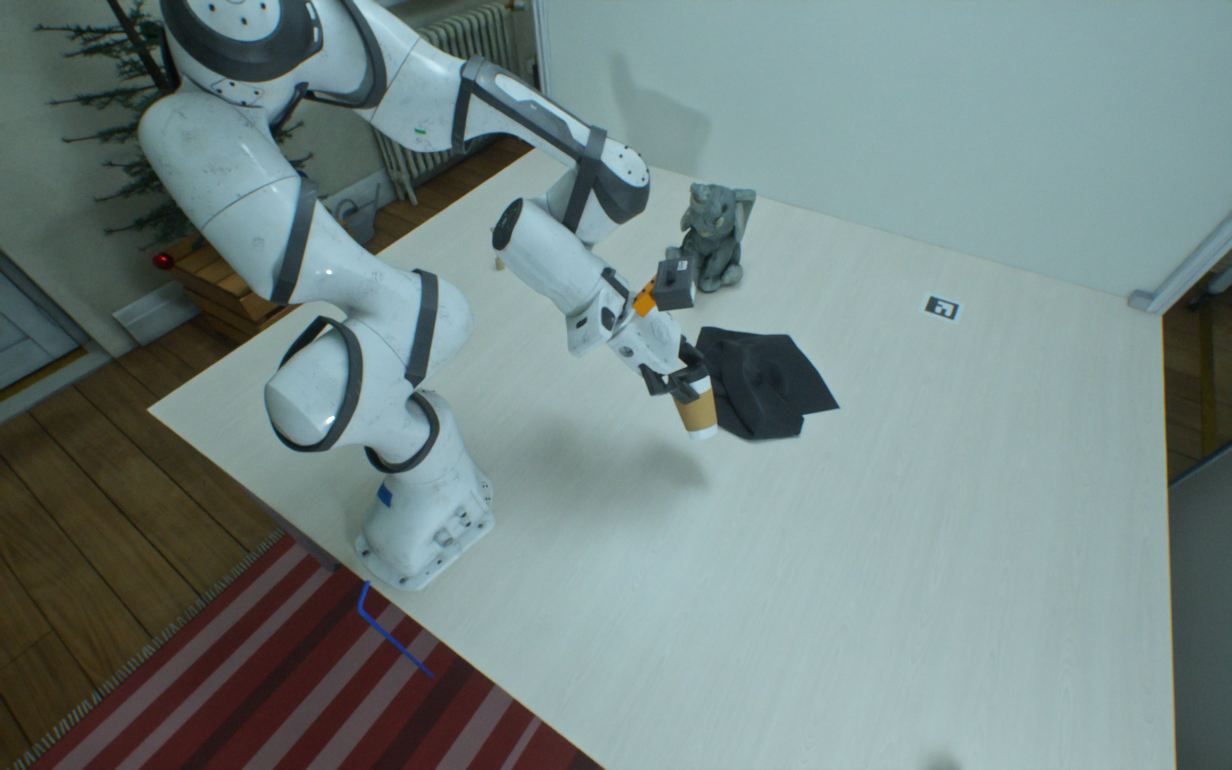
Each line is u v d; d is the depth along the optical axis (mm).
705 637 726
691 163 1495
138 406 2035
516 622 745
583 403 996
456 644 728
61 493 1795
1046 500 843
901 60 1087
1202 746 1087
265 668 1420
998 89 1034
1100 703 663
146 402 2047
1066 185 1073
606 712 672
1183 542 1415
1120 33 901
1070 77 969
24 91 1692
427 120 590
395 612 1505
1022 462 889
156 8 1862
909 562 785
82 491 1797
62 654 1463
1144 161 988
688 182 1504
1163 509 828
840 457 905
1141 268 1095
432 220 1414
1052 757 629
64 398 2072
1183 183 979
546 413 983
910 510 838
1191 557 1363
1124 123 970
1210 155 937
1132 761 625
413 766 1272
